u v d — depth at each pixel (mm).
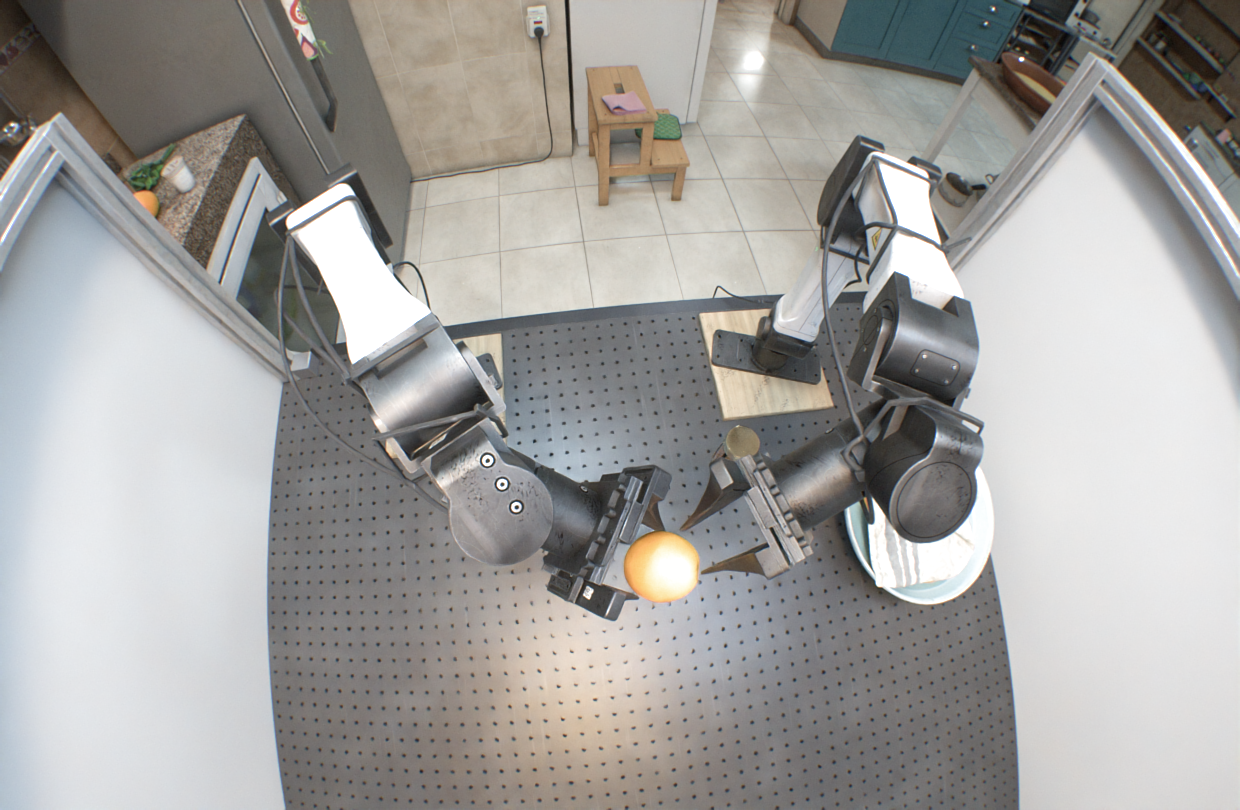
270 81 857
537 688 636
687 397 796
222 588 565
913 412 248
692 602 680
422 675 638
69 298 332
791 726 608
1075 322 476
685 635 663
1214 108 1453
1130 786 309
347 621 663
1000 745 563
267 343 720
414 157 1840
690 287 1716
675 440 778
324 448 764
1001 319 626
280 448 764
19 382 269
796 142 2059
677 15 1424
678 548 400
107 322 394
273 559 694
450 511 241
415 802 565
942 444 218
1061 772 444
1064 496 523
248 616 610
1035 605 572
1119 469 421
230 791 446
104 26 525
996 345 647
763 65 2347
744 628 664
